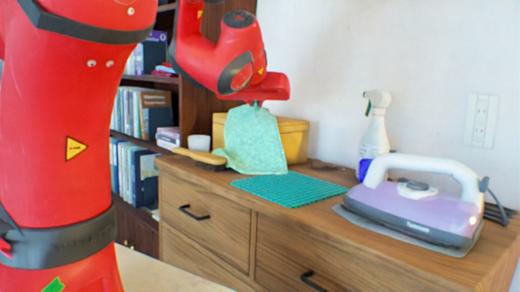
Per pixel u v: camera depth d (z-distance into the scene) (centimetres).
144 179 162.6
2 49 31.1
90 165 32.7
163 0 143.3
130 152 164.1
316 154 119.1
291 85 124.1
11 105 27.6
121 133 163.8
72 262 32.0
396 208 64.1
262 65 87.3
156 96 152.8
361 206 69.8
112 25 25.3
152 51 146.3
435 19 87.2
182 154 116.6
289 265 72.9
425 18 89.0
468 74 83.1
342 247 61.4
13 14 24.7
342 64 108.4
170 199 107.4
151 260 54.3
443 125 88.8
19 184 29.7
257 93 97.7
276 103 130.3
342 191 84.6
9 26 25.2
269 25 128.9
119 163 174.5
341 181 93.9
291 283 73.1
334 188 86.6
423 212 60.5
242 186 85.0
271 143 100.1
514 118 76.3
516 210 76.0
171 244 109.9
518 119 75.6
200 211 95.8
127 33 26.5
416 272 52.0
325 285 66.5
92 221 33.4
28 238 30.1
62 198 31.2
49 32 24.2
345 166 111.2
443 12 85.5
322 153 117.2
